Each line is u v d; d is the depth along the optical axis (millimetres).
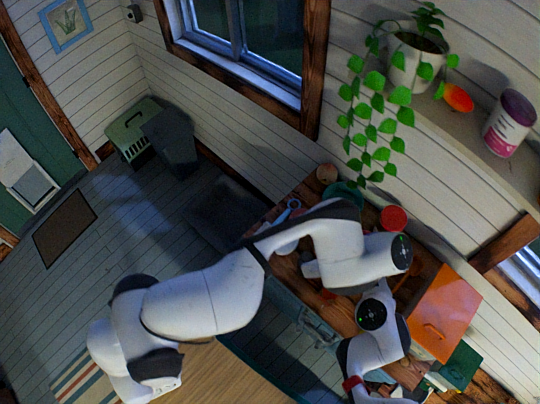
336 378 1529
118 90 2074
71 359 1579
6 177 1638
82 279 1867
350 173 1142
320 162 1248
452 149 701
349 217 539
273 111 1211
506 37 389
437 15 484
